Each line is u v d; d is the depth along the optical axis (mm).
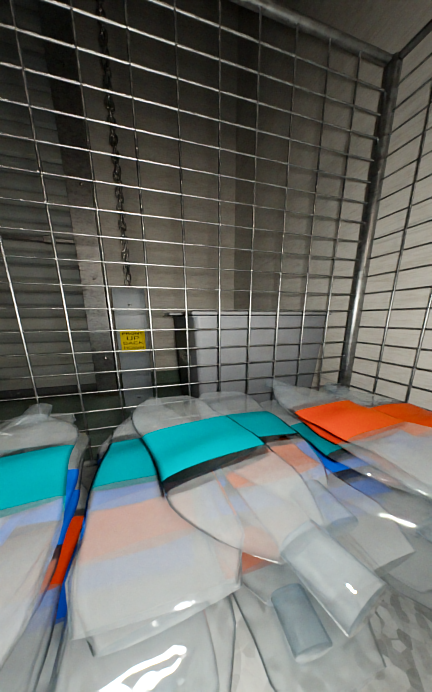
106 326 847
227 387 462
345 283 481
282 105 621
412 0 332
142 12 727
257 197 783
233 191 940
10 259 740
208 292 1015
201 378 440
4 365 808
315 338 489
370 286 430
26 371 833
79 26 694
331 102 475
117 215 843
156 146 826
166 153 840
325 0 468
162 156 839
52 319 822
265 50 670
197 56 796
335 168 480
